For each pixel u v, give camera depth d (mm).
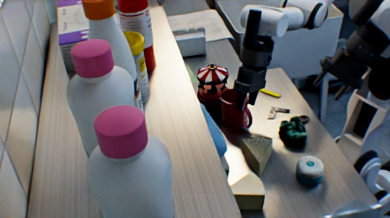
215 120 1387
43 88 867
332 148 1247
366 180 1698
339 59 1141
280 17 1163
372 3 1080
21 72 731
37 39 912
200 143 702
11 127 618
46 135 747
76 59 442
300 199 1106
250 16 1162
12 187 574
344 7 2890
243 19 1217
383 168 2075
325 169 1183
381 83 1587
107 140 341
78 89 461
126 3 792
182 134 723
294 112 1391
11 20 728
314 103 3062
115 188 349
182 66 895
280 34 1193
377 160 1684
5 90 622
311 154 1233
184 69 885
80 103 453
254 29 1169
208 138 710
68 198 627
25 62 771
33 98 781
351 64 1139
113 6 572
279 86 1512
